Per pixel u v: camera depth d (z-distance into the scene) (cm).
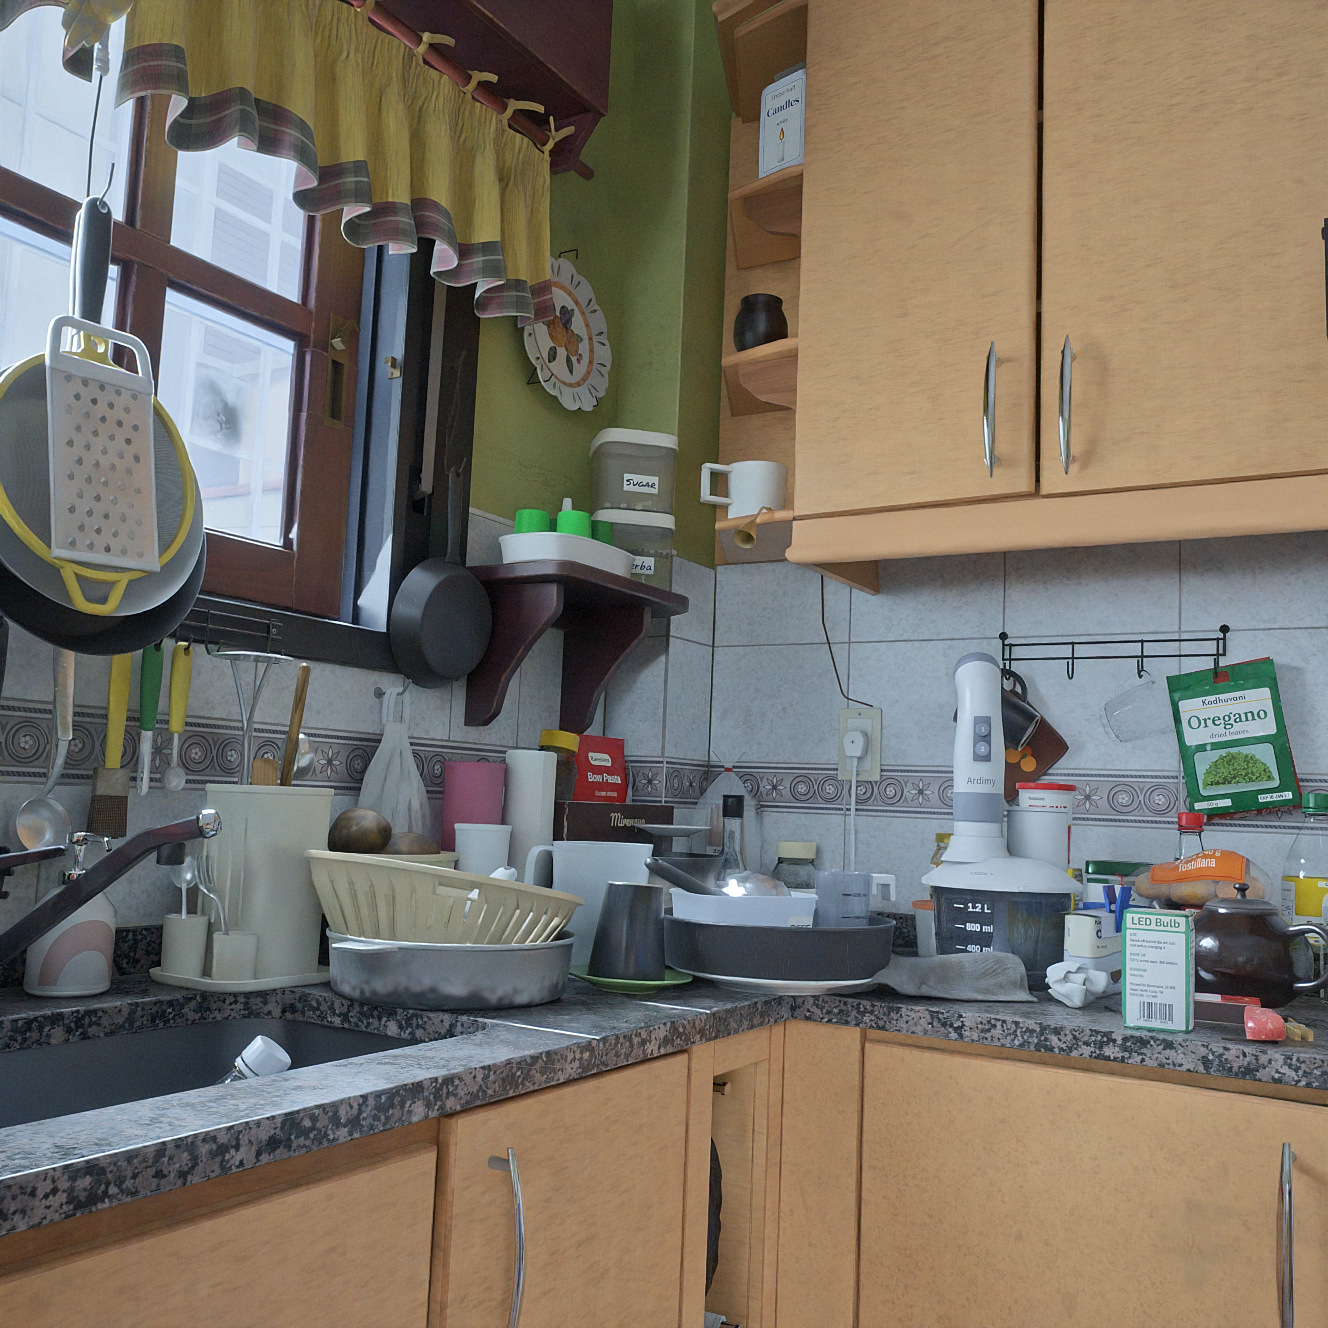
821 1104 142.1
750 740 214.8
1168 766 180.3
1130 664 184.5
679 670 210.7
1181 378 156.6
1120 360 160.6
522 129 177.3
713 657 220.4
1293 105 153.5
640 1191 119.1
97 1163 69.4
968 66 174.6
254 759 150.6
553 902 130.6
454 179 161.9
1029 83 169.4
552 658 201.2
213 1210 78.7
